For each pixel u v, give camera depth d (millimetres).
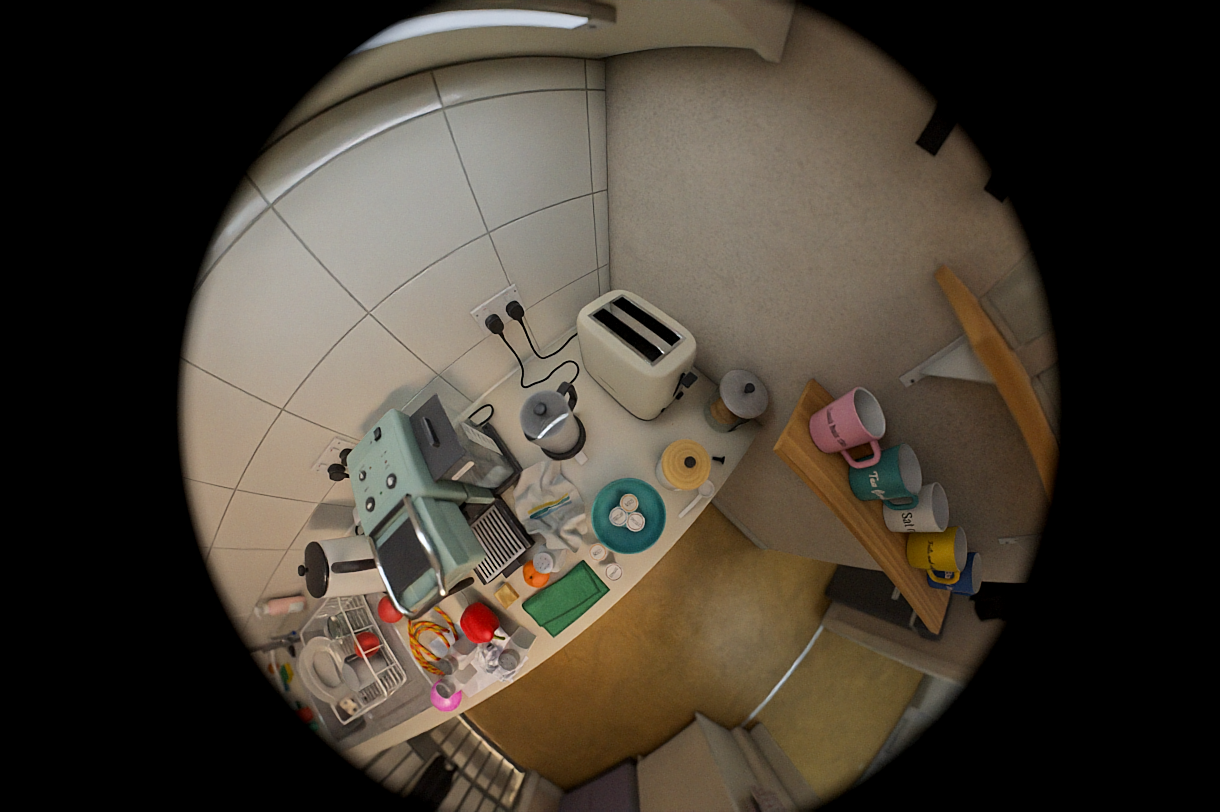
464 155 177
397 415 276
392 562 178
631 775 406
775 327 350
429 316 318
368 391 292
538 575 358
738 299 373
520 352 570
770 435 541
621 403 536
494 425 531
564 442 420
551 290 500
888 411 244
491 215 277
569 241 430
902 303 156
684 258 397
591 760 519
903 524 192
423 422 283
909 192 79
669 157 253
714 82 122
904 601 451
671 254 412
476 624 288
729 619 960
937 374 137
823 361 310
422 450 281
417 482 233
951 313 105
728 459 503
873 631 533
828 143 108
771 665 789
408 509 205
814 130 107
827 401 325
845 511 246
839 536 507
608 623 973
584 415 546
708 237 327
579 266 505
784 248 247
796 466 282
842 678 627
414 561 183
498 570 361
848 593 791
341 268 155
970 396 113
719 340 482
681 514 449
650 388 397
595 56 131
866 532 228
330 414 240
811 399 326
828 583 982
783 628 894
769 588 1021
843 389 303
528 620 351
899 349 188
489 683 271
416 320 302
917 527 168
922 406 187
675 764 404
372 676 176
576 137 250
